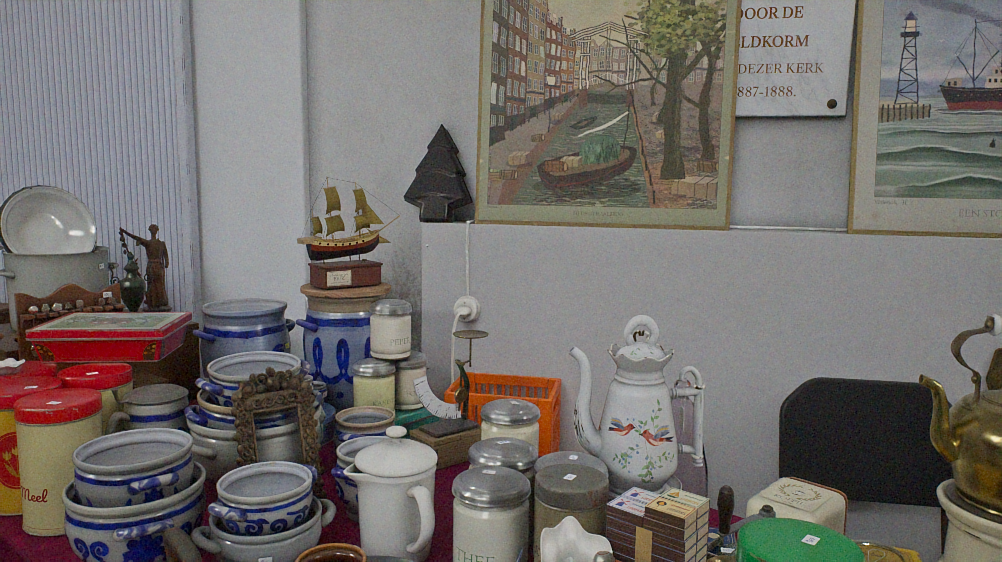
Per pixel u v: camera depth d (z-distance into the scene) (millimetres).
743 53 1810
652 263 1830
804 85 1793
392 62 2013
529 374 1932
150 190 2119
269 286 2140
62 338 1407
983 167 1693
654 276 1833
